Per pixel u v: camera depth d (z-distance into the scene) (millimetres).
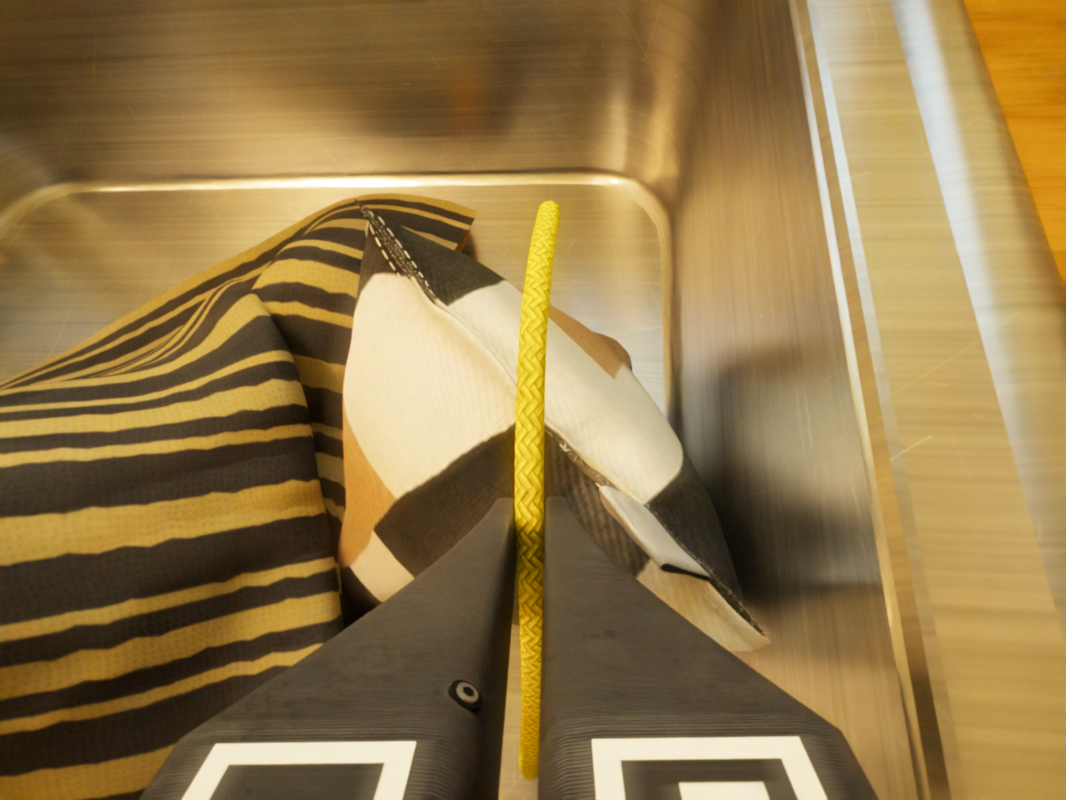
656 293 329
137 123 362
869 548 105
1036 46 147
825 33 152
